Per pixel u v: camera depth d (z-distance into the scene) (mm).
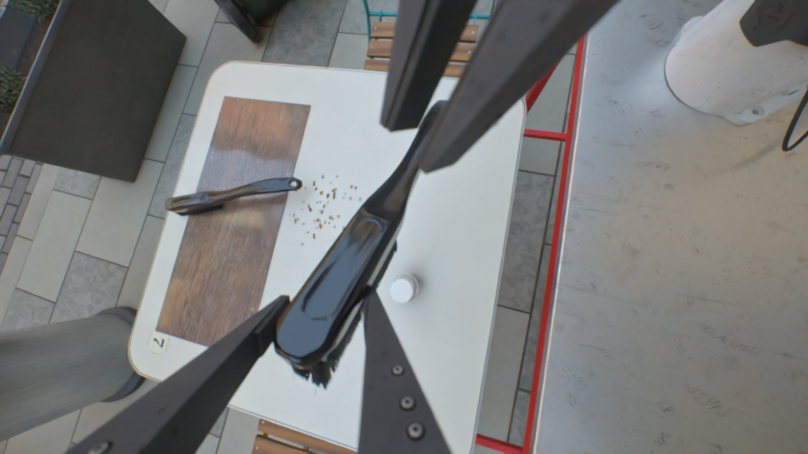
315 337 93
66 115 1088
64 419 1251
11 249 1453
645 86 382
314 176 424
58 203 1449
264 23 1417
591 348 344
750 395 312
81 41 1082
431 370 356
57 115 1063
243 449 1106
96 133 1195
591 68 397
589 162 378
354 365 372
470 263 369
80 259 1371
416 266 379
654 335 336
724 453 308
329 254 115
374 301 105
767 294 324
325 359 98
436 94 413
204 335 410
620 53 394
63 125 1086
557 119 1114
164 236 449
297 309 98
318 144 431
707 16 346
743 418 310
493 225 372
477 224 375
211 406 64
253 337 87
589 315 350
